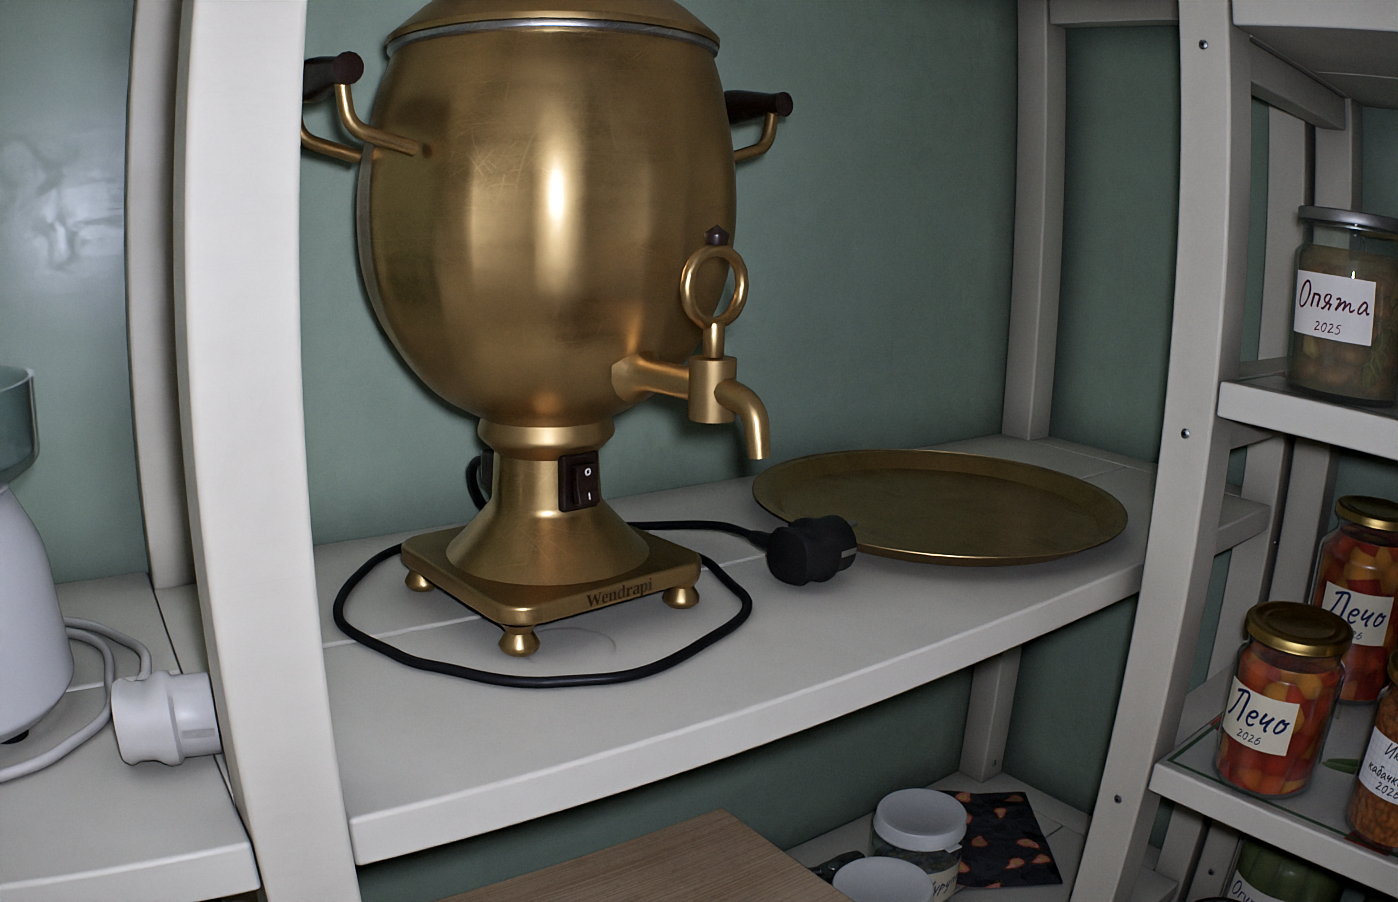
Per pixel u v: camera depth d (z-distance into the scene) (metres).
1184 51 0.581
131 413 0.585
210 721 0.385
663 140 0.473
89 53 0.520
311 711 0.347
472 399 0.522
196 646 0.508
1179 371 0.626
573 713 0.469
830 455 0.911
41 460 0.557
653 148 0.471
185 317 0.299
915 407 1.008
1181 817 0.926
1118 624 1.048
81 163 0.535
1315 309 0.550
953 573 0.663
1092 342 1.042
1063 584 0.642
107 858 0.316
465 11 0.453
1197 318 0.609
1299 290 0.565
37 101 0.507
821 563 0.625
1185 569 0.637
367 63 0.633
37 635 0.394
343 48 0.621
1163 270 0.955
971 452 1.001
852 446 0.967
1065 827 1.054
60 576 0.577
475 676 0.493
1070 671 1.108
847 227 0.909
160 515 0.577
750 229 0.847
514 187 0.457
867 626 0.577
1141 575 0.686
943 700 1.144
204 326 0.300
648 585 0.567
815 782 1.042
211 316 0.301
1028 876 0.961
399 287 0.493
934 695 1.131
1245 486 0.851
